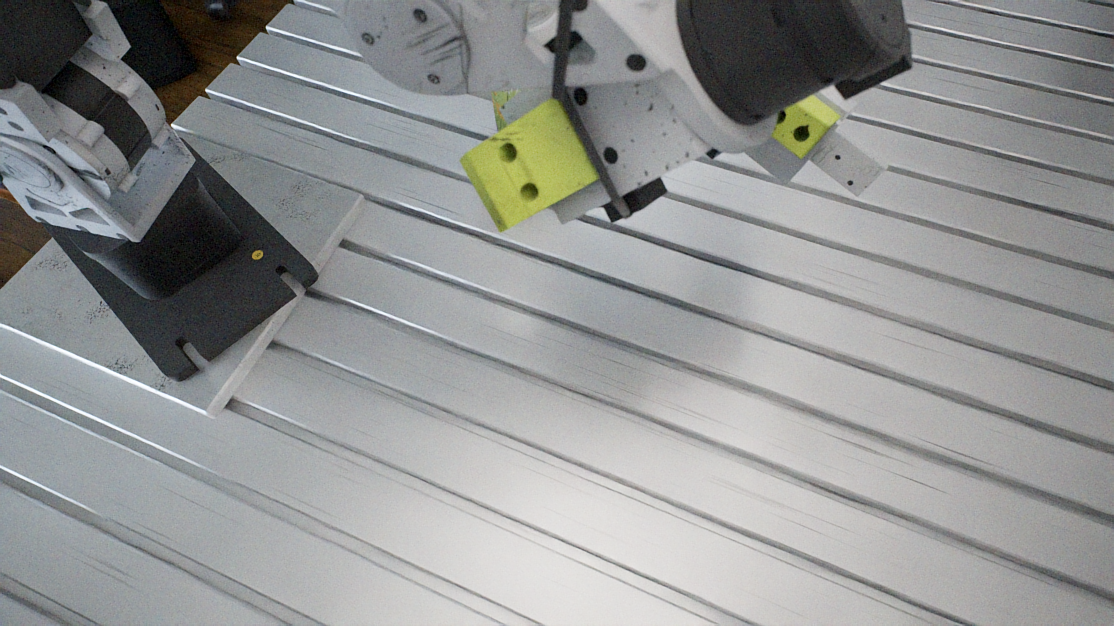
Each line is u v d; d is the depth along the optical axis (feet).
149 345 1.437
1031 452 1.374
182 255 1.455
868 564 1.266
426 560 1.278
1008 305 1.554
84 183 1.163
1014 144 1.811
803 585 1.248
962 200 1.715
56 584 1.267
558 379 1.471
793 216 1.696
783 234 1.667
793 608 1.228
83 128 1.084
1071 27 2.066
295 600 1.245
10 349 1.525
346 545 1.331
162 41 5.370
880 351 1.496
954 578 1.253
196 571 1.311
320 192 1.695
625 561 1.272
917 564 1.265
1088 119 1.854
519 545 1.290
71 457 1.393
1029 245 1.640
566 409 1.433
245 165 1.745
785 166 1.037
